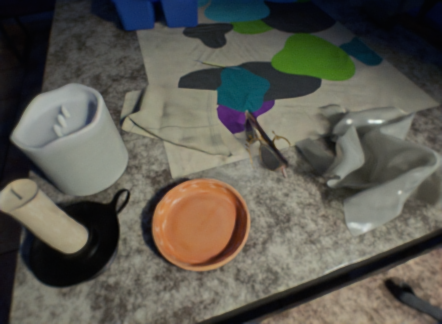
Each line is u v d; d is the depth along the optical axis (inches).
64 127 17.52
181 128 23.07
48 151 15.24
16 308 15.00
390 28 33.82
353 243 17.10
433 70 28.29
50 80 27.96
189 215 18.00
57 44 32.39
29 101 80.31
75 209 17.25
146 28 33.64
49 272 14.98
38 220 11.96
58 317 14.73
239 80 27.35
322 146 22.01
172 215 18.10
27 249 17.07
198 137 22.10
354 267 16.58
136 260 16.61
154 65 29.18
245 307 15.15
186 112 23.53
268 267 16.28
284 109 24.66
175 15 32.58
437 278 15.88
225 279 15.89
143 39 32.60
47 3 82.45
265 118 23.97
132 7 31.31
